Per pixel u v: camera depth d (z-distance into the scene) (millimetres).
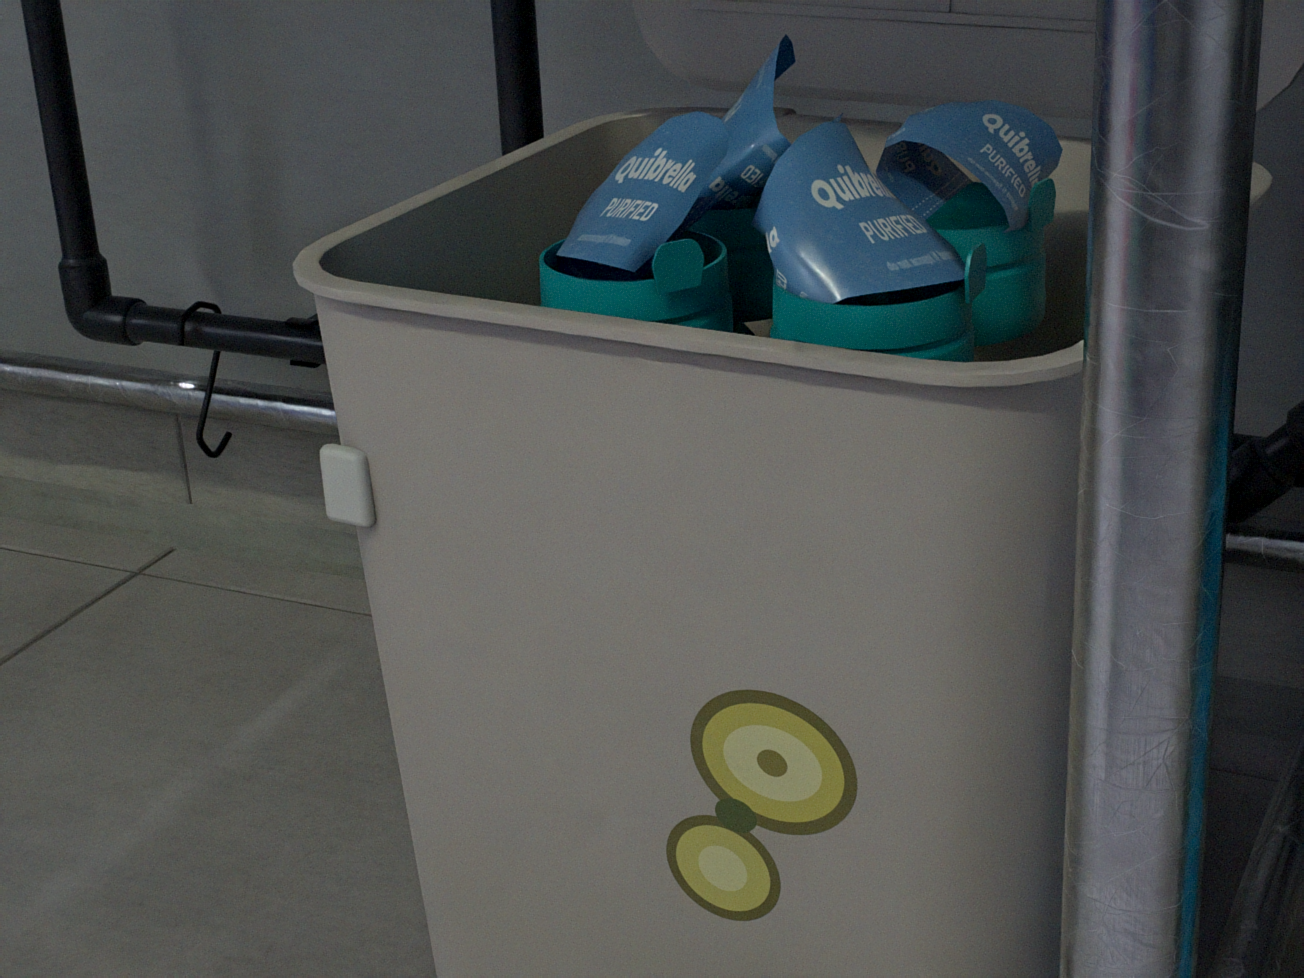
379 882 1024
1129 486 442
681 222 638
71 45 1300
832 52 780
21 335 1412
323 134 1245
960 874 608
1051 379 535
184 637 1276
